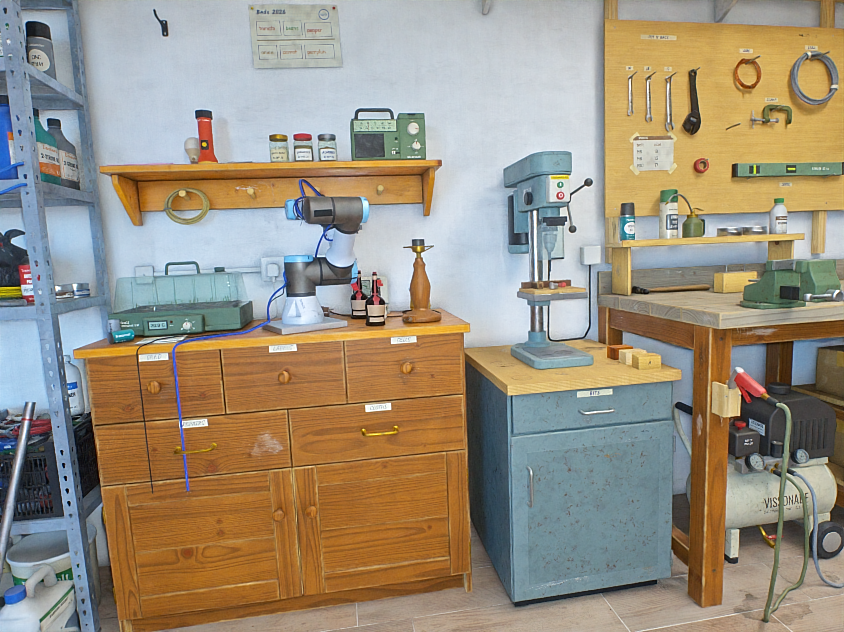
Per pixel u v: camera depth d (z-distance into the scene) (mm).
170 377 1426
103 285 1787
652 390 1534
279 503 1514
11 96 1332
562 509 1528
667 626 1481
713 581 1538
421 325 1546
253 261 1859
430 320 1600
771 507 1722
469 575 1660
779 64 2053
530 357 1651
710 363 1452
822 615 1489
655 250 2106
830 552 1742
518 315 2043
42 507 1536
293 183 1830
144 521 1465
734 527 1744
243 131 1804
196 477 1470
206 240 1825
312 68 1817
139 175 1641
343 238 1506
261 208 1843
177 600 1498
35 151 1378
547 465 1504
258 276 1868
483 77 1916
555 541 1537
